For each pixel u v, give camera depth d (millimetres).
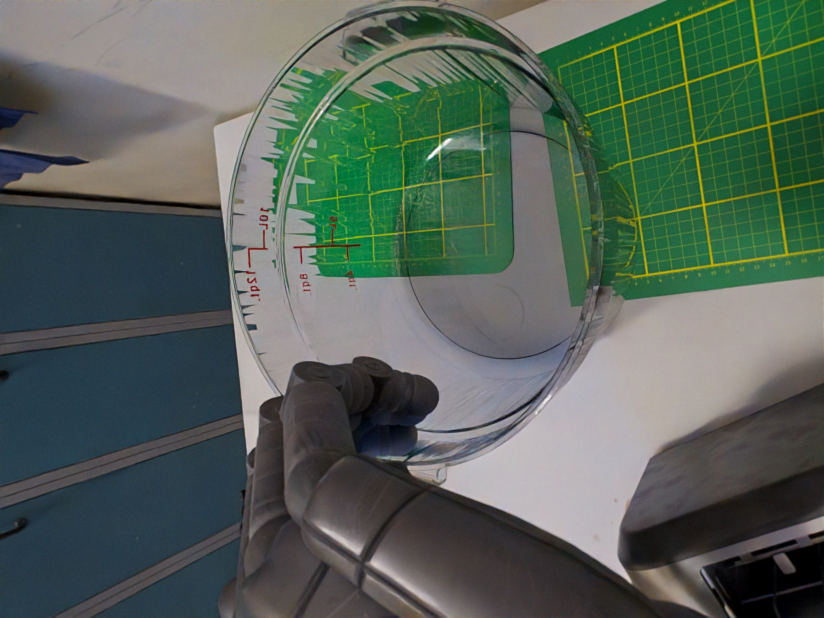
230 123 756
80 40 525
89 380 1205
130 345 1283
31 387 1113
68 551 1157
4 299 1081
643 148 460
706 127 433
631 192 469
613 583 85
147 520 1300
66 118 734
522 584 83
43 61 563
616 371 493
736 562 328
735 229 429
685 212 447
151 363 1324
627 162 469
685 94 440
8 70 578
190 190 1280
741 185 424
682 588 309
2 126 594
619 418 495
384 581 89
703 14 428
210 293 1468
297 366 136
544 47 503
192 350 1416
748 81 415
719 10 422
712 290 444
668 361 467
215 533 1457
